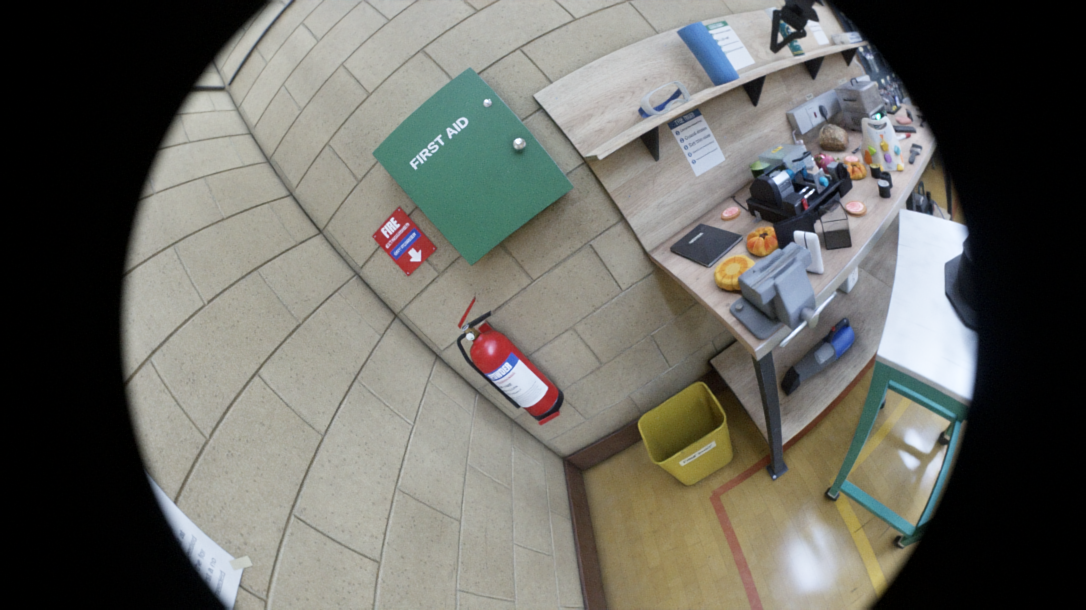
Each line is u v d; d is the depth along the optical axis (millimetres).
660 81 715
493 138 688
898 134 346
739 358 1158
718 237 783
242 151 539
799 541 605
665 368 1293
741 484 970
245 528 229
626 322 1163
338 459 545
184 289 290
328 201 828
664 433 1224
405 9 505
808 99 669
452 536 675
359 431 653
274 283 600
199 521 138
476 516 804
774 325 472
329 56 534
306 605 221
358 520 484
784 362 976
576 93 739
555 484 1307
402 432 786
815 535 570
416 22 548
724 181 890
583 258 1029
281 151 681
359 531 465
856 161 498
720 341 1252
